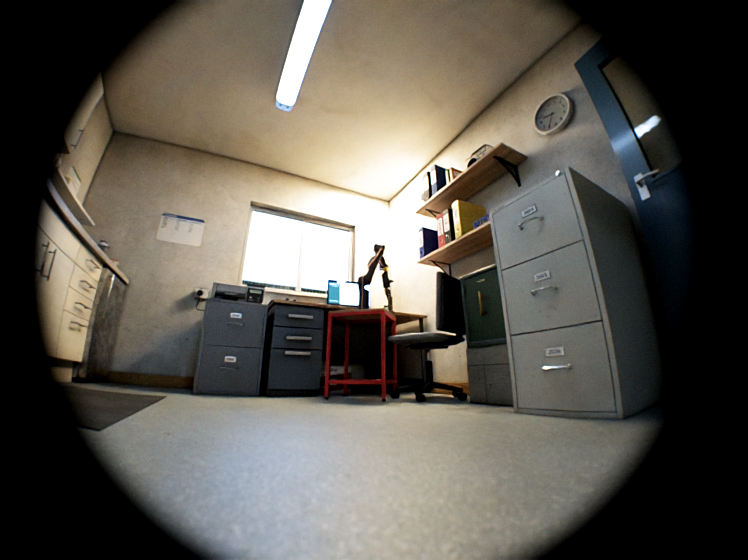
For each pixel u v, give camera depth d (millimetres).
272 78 2342
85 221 2283
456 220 2326
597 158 1648
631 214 1443
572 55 1830
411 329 3185
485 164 2227
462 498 400
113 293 2125
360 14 1863
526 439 745
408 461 601
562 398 1072
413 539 291
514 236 1415
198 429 833
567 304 1125
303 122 2819
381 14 1863
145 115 2598
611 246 1171
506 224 1470
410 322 3222
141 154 2821
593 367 990
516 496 389
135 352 2337
